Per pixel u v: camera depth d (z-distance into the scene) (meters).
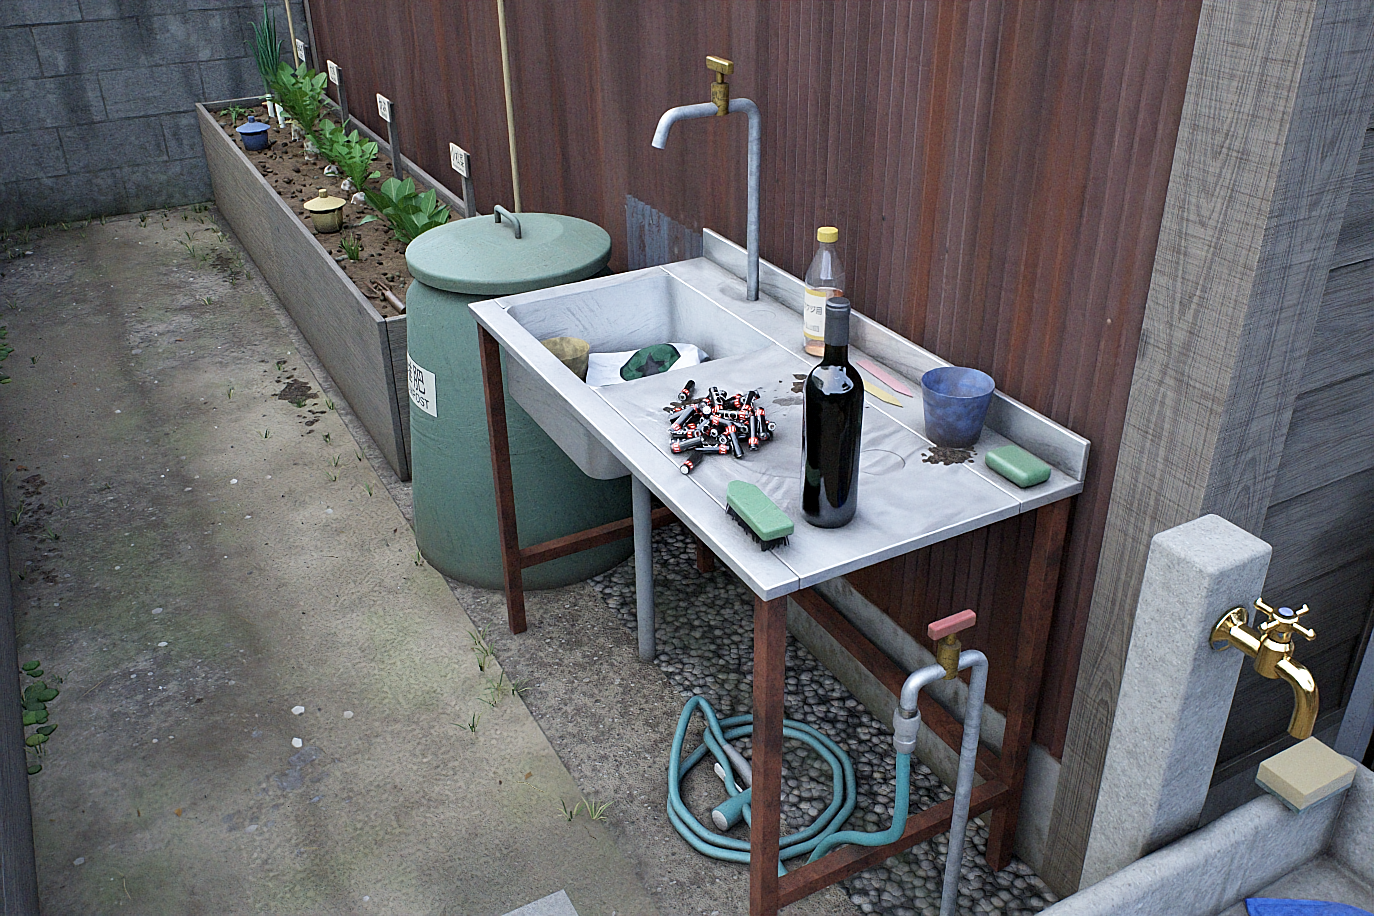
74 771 2.229
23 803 2.082
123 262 4.672
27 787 2.174
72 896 1.976
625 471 1.993
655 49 2.463
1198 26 1.321
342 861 2.032
